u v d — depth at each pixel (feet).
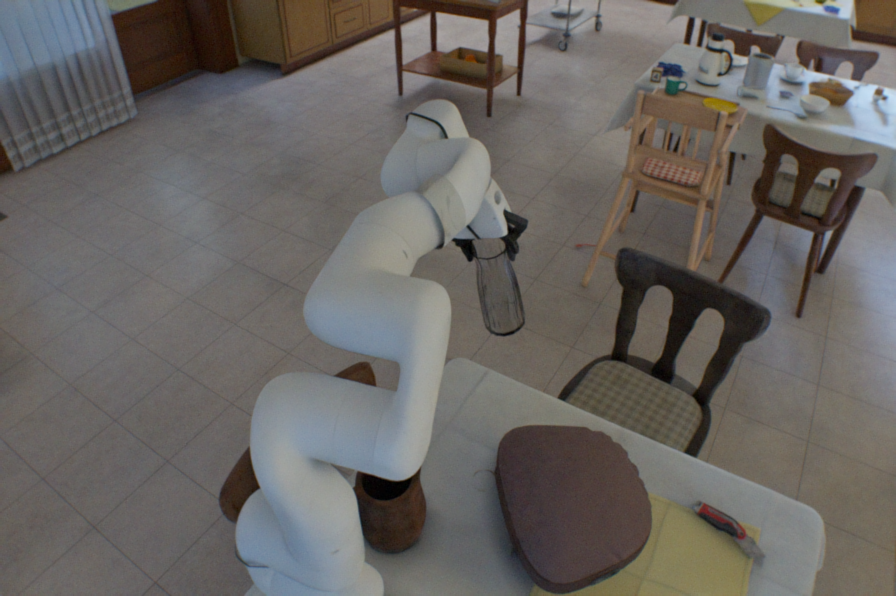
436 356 1.885
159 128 14.162
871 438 6.993
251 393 7.764
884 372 7.837
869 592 5.544
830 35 13.417
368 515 3.317
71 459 6.902
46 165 12.859
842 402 7.456
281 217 10.979
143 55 15.623
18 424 7.291
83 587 5.693
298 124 14.077
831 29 13.354
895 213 11.032
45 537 6.103
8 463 6.828
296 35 16.258
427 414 1.887
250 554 2.229
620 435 4.218
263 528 2.188
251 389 7.817
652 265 5.512
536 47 18.338
